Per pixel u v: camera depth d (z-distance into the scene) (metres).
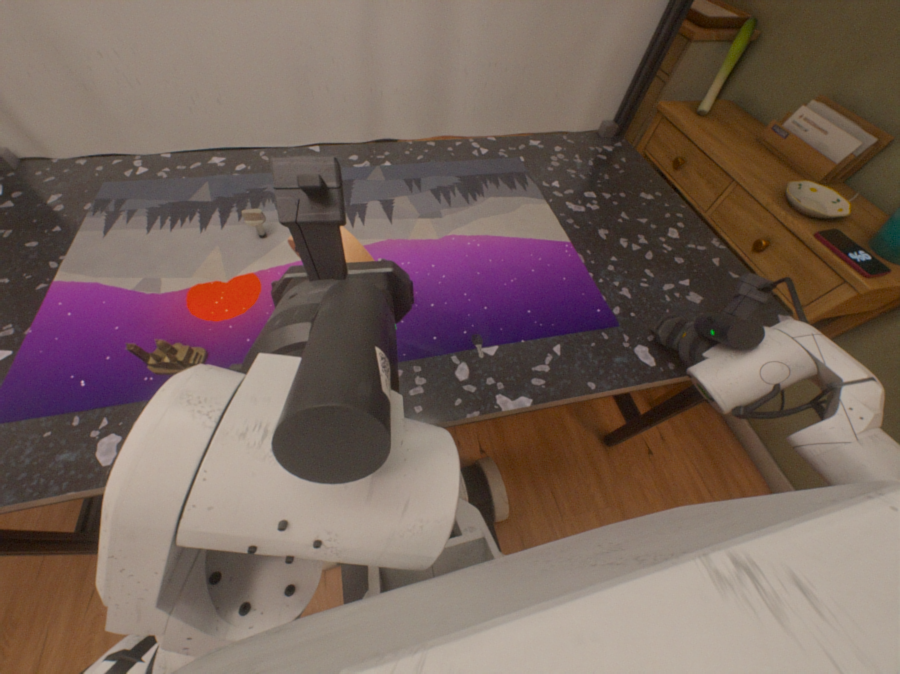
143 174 0.833
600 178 0.947
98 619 0.967
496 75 0.901
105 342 0.583
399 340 0.621
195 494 0.106
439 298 0.680
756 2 1.127
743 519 0.080
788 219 0.867
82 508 0.921
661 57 0.904
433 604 0.084
